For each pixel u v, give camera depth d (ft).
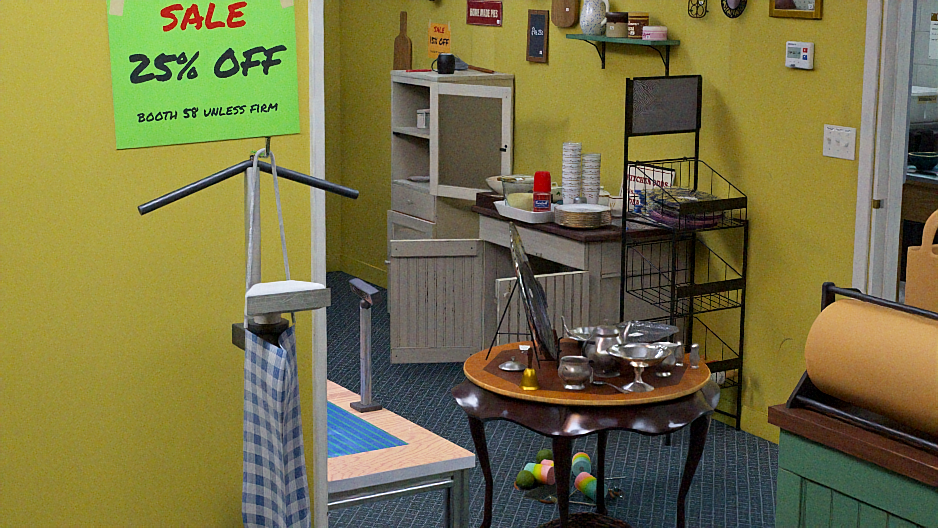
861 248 18.340
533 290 16.472
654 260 20.874
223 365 7.666
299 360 7.868
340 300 28.213
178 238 7.441
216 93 7.413
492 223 22.247
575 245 20.453
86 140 7.142
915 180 23.082
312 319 7.857
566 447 14.814
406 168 25.700
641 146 21.987
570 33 23.277
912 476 9.337
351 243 30.453
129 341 7.404
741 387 20.445
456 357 22.857
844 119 18.464
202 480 7.711
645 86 19.987
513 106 24.845
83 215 7.193
